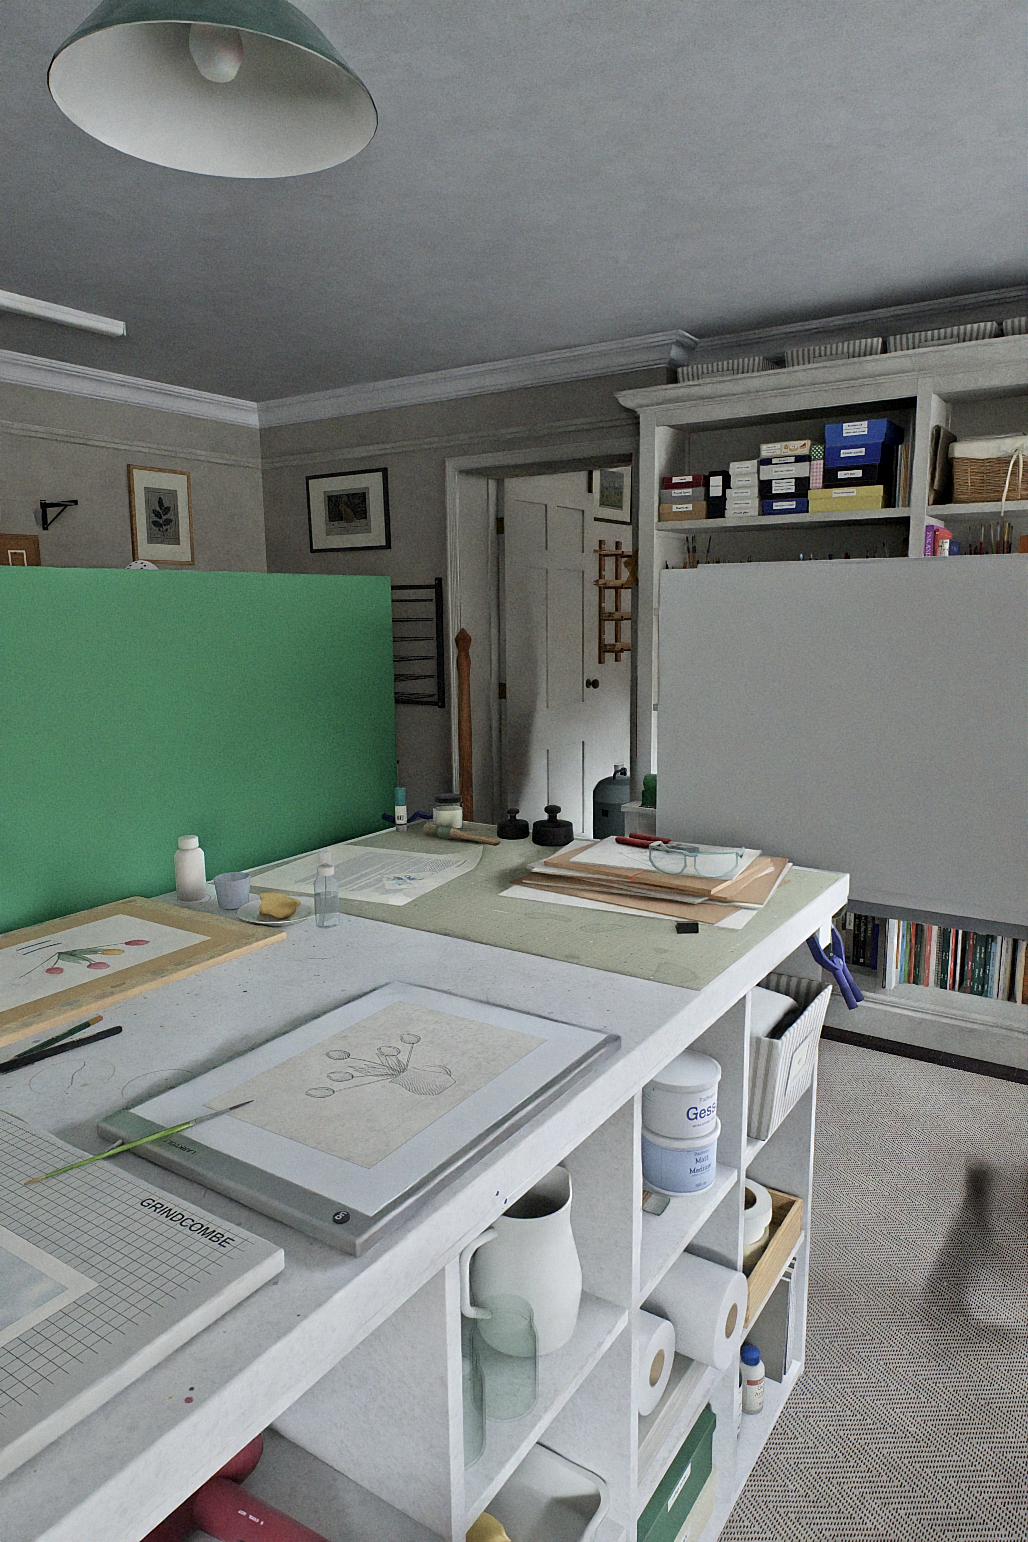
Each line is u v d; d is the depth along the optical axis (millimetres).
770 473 3329
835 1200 2377
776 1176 1803
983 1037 3093
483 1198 869
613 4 1630
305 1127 909
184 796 1947
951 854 1841
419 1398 872
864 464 3167
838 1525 1541
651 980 1307
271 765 2133
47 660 1683
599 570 5641
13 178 2262
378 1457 915
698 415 3419
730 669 2024
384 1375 894
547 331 3575
